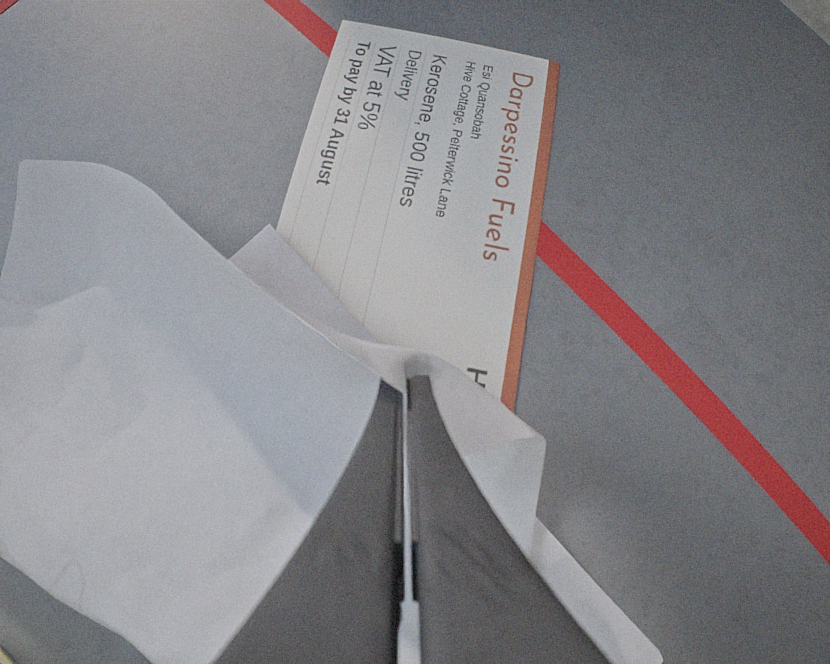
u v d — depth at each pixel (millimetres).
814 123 215
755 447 176
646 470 172
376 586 61
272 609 57
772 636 161
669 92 212
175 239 148
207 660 125
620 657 156
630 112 208
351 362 150
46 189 170
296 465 162
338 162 192
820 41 231
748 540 169
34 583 151
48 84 195
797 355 186
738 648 159
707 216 198
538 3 220
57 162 165
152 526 141
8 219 180
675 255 193
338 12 211
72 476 144
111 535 136
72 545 133
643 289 188
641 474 172
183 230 136
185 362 168
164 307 167
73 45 201
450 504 73
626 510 169
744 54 222
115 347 169
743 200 201
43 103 193
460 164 195
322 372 160
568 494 169
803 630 162
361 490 75
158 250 158
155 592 131
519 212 192
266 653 52
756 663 158
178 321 167
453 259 186
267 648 53
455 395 120
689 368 182
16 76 196
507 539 67
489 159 197
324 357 154
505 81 206
